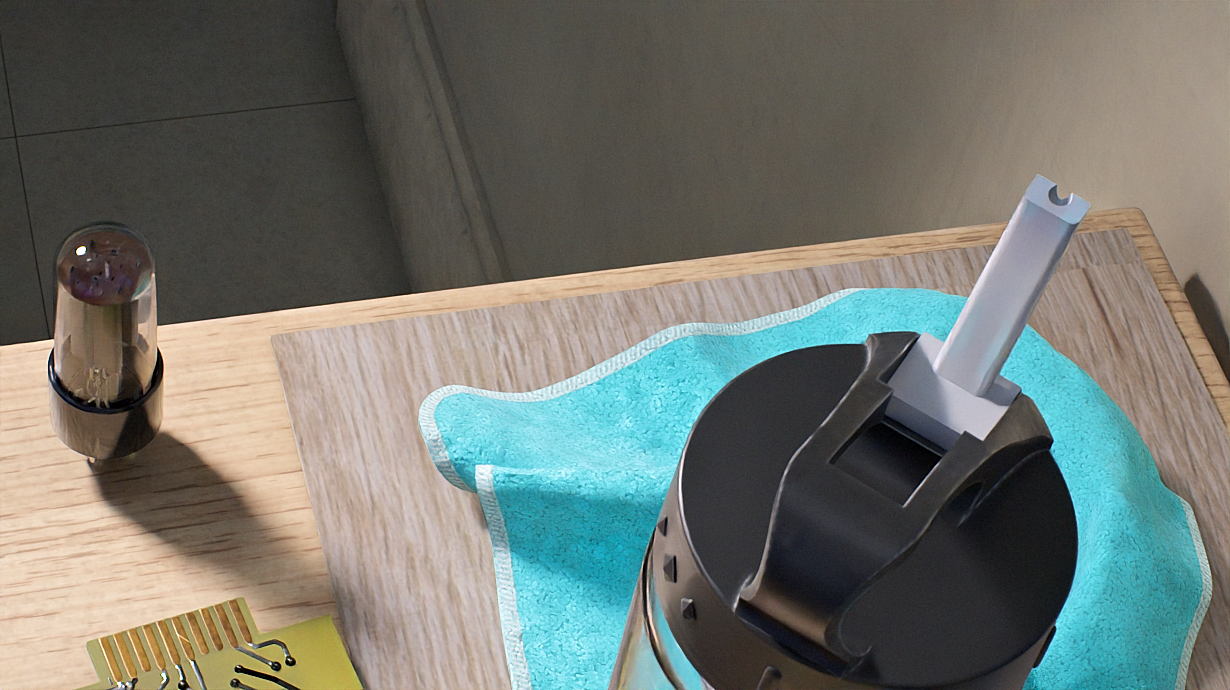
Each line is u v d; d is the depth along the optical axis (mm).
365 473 688
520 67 1588
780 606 373
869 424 397
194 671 631
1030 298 412
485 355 719
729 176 1241
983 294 415
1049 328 760
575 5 1456
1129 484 694
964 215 984
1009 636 402
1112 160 861
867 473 417
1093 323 764
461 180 1730
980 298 415
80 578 655
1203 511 727
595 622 667
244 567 666
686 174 1303
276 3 2060
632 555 665
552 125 1534
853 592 366
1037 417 422
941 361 418
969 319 416
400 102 1854
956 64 973
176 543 666
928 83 1000
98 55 1994
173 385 698
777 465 415
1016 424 413
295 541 673
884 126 1049
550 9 1507
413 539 677
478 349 720
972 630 401
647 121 1354
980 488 412
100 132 1945
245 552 668
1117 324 766
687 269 754
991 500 418
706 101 1259
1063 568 412
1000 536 414
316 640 643
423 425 676
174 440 687
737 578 400
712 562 401
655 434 707
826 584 367
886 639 398
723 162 1246
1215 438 744
